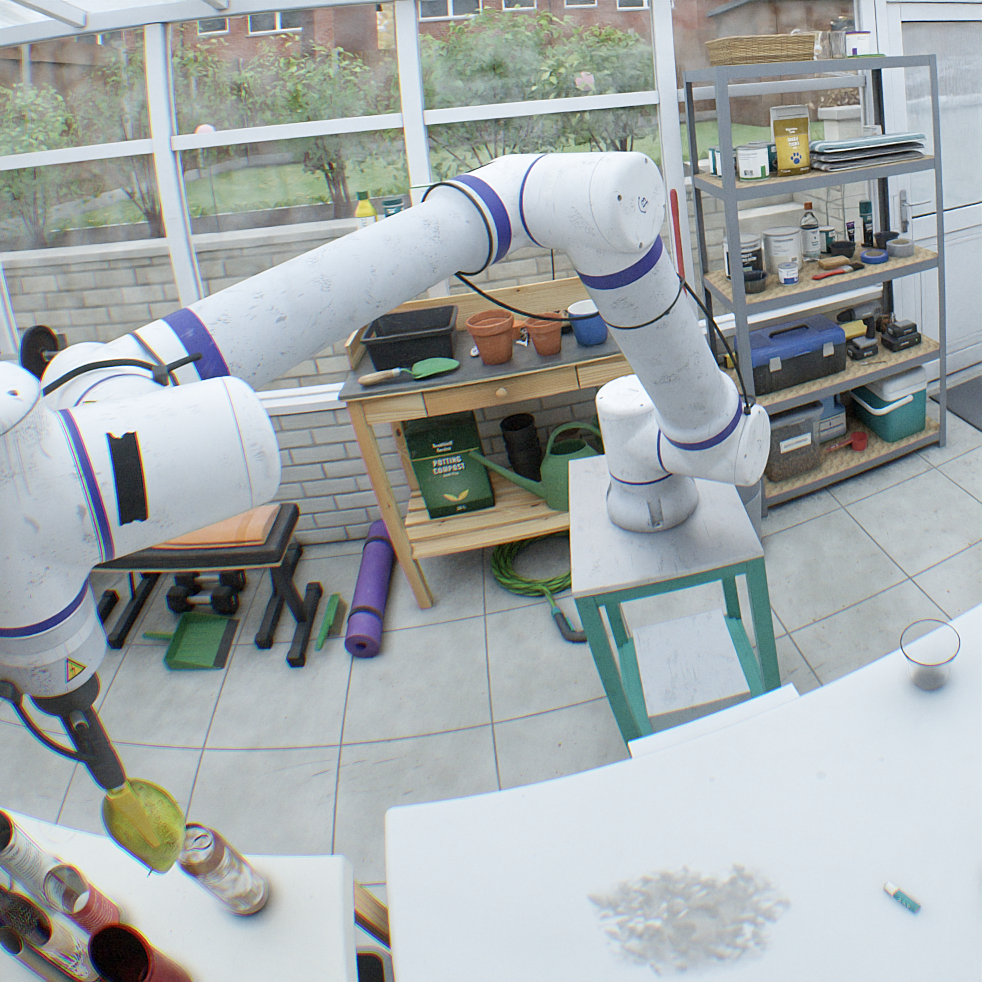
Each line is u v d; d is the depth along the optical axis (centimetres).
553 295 207.5
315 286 48.5
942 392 242.3
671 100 234.0
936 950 27.1
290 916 18.0
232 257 269.5
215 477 26.1
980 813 42.8
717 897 34.5
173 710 79.2
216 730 80.2
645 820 43.8
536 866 35.8
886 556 181.6
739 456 99.8
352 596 148.5
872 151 226.2
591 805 45.0
